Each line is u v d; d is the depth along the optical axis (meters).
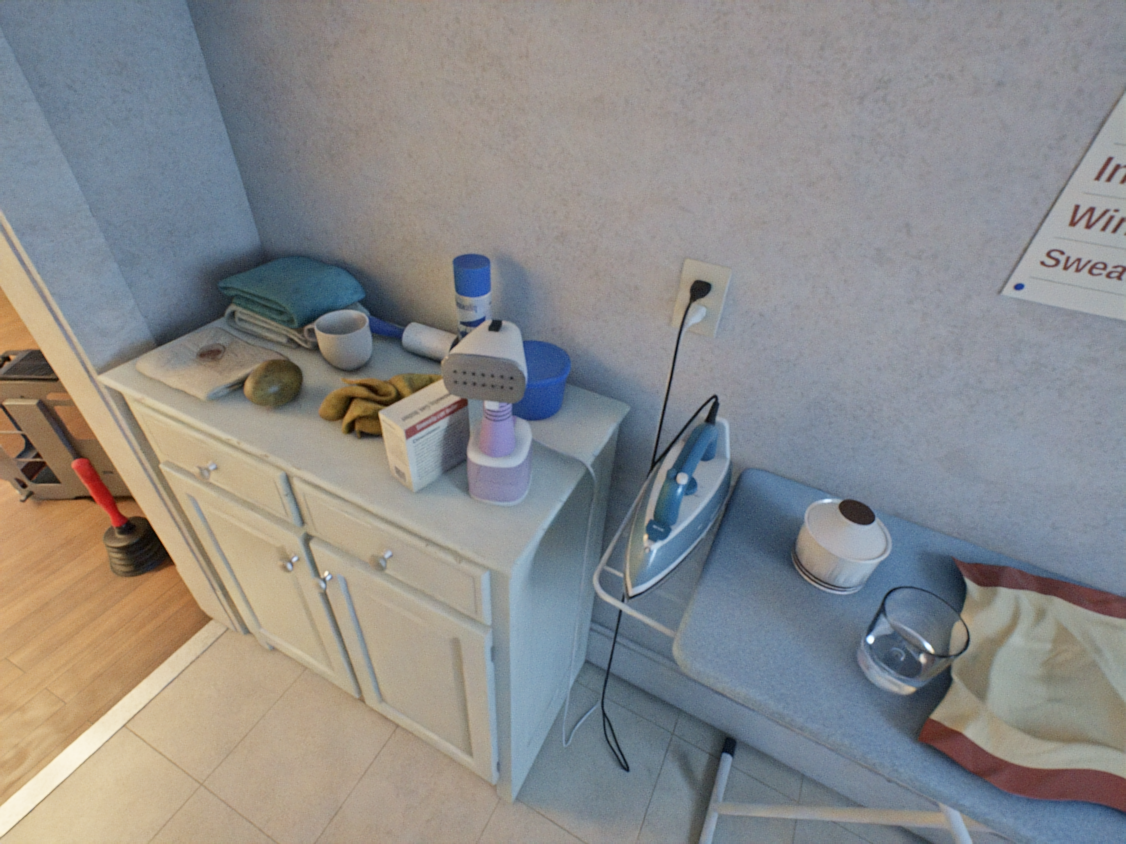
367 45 0.886
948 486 0.844
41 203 0.898
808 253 0.755
